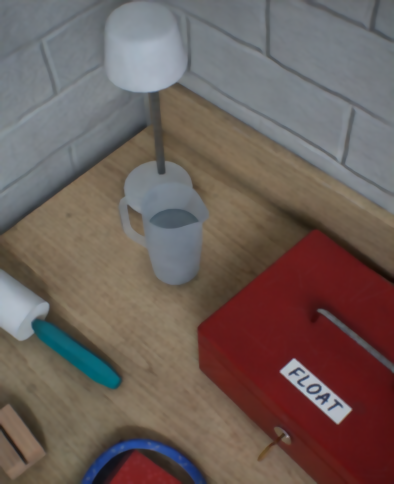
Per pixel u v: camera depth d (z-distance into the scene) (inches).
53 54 30.05
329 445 22.37
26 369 28.08
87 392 27.42
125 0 31.62
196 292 30.21
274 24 26.32
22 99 30.15
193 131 34.20
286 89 28.22
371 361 24.17
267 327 25.07
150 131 36.42
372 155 27.05
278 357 24.33
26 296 27.96
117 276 30.80
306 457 24.20
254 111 30.73
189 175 34.45
